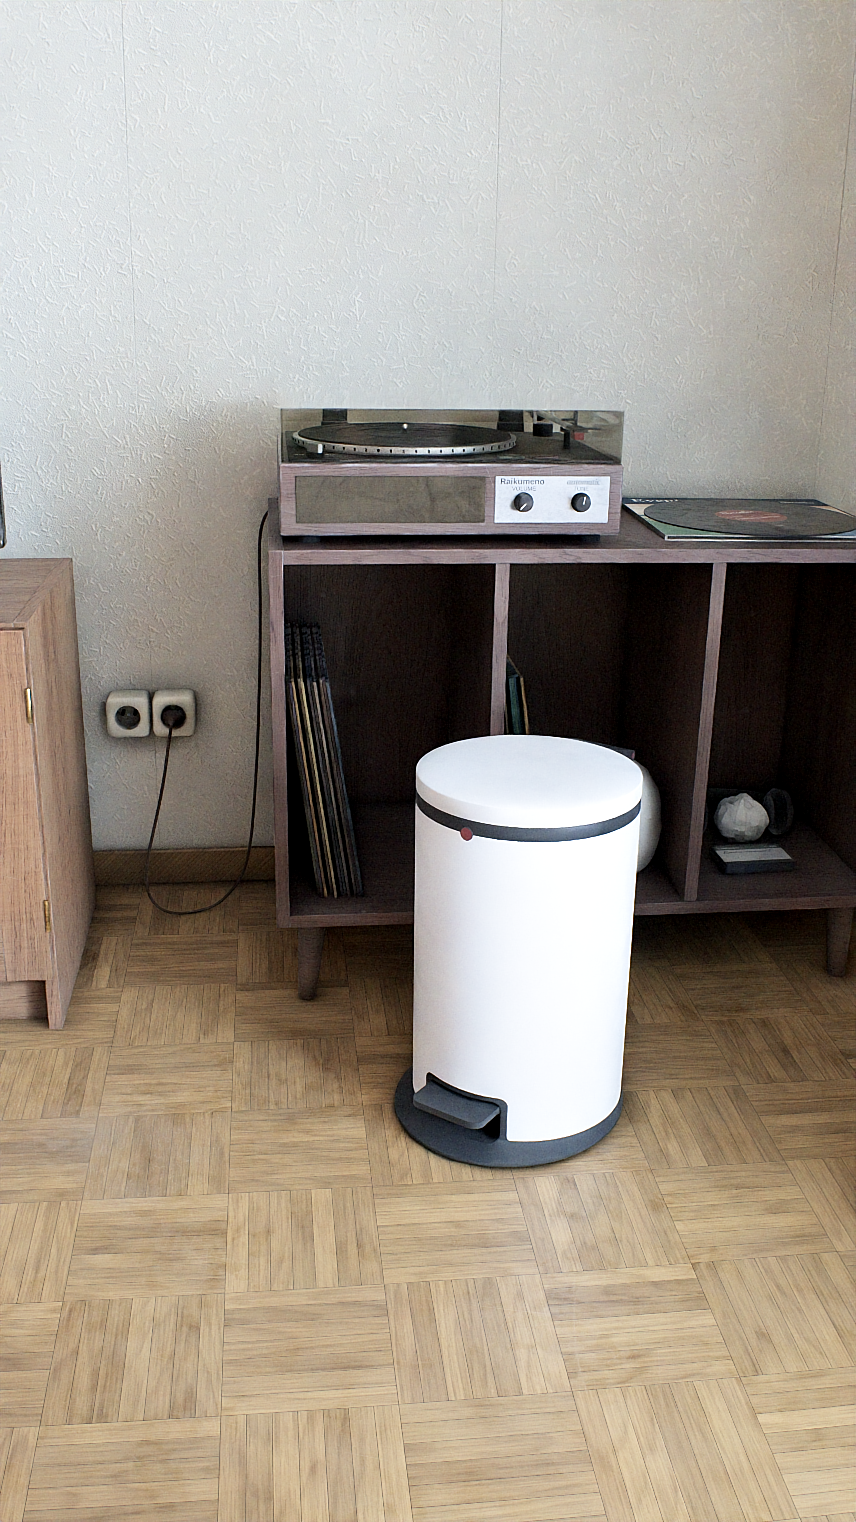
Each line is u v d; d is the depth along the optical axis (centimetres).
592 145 195.0
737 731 224.0
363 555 166.3
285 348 200.0
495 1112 154.7
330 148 191.3
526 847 144.5
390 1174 153.1
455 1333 129.6
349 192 193.6
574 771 152.2
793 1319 131.8
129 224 191.8
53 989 179.2
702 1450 116.4
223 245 194.1
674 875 192.0
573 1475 113.8
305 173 192.1
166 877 225.0
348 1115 163.8
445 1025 155.8
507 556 168.4
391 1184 151.4
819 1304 133.8
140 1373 123.9
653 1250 141.4
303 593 208.2
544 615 213.7
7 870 170.8
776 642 219.5
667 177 197.6
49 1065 172.8
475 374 204.3
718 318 205.4
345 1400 121.4
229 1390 122.2
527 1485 112.7
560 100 192.4
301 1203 147.9
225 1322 130.4
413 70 189.0
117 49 183.8
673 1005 190.1
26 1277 135.6
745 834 205.0
